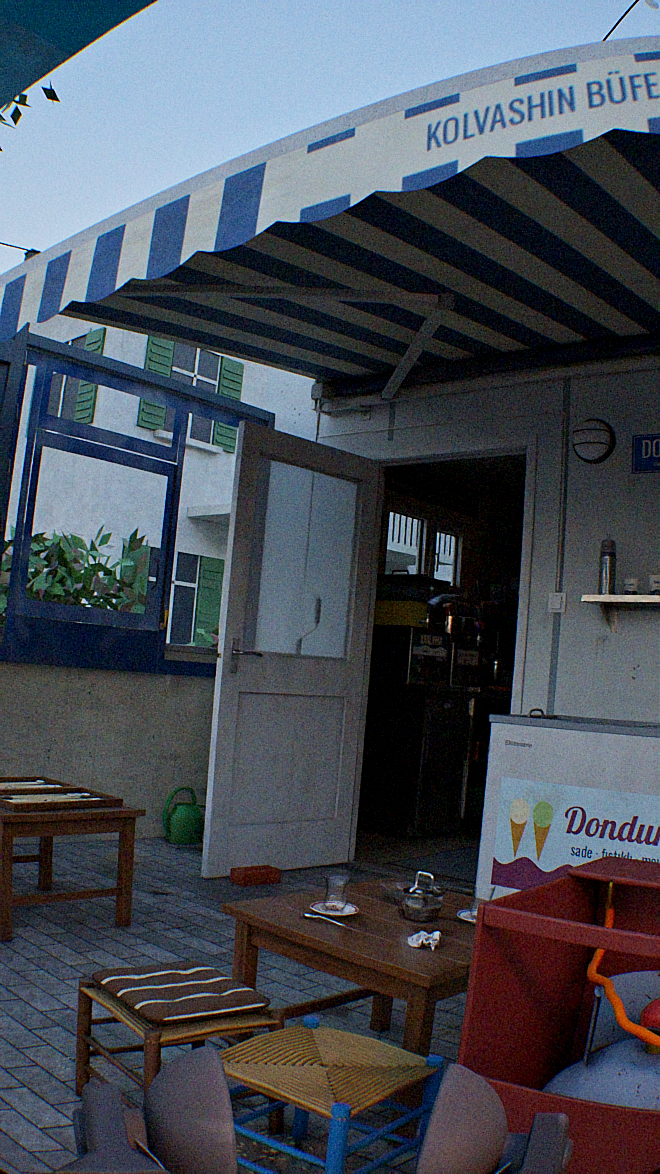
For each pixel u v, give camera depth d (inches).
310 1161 49.58
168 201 96.26
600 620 151.03
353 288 131.90
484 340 156.90
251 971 78.12
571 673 153.46
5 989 89.41
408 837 209.86
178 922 127.37
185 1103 4.91
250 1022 63.89
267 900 81.66
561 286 125.76
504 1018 43.29
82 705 175.15
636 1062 39.03
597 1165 33.93
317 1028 64.31
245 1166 52.68
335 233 110.68
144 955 110.17
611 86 60.22
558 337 151.94
